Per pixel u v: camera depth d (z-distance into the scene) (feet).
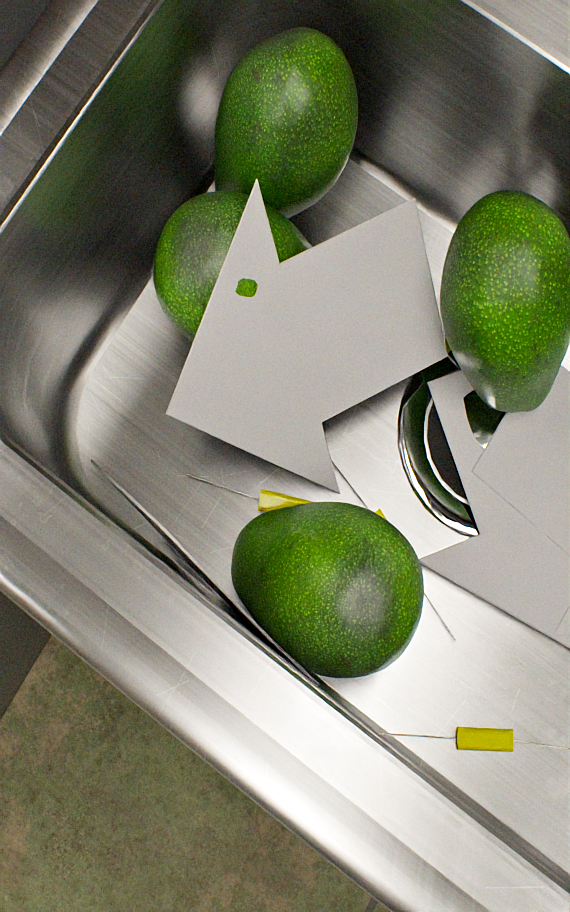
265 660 1.172
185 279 1.480
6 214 1.309
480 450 1.648
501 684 1.569
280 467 1.647
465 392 1.674
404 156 1.725
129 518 1.622
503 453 1.644
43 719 3.882
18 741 3.860
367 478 1.645
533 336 1.436
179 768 3.848
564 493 1.630
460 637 1.586
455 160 1.654
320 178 1.548
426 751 1.543
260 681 1.166
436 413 1.673
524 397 1.552
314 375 1.560
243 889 3.746
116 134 1.451
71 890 3.732
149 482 1.637
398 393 1.681
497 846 1.126
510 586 1.591
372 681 1.567
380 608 1.338
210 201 1.498
